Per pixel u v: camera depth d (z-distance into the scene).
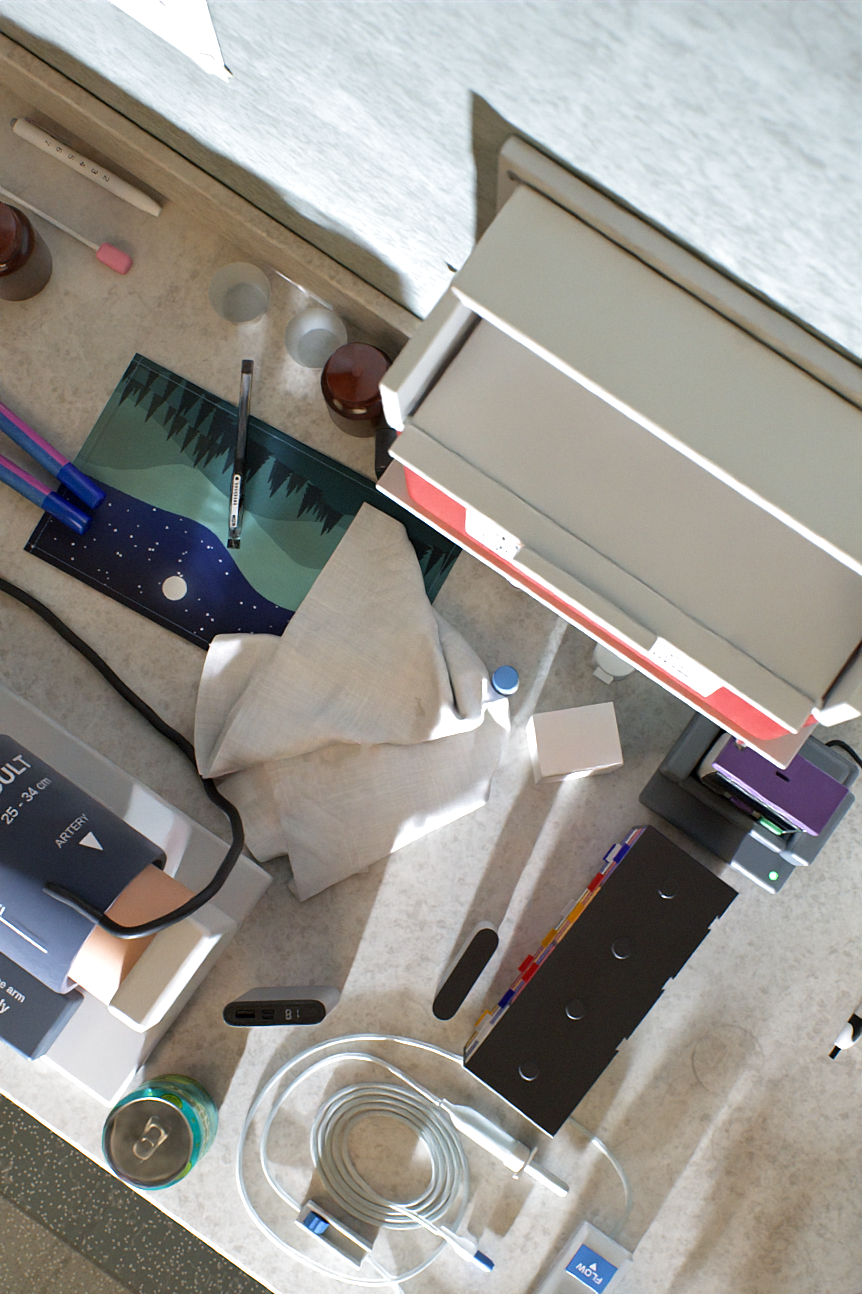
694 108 0.780
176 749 1.473
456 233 1.156
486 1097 1.445
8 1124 2.350
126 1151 1.339
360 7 0.917
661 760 1.465
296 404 1.495
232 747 1.440
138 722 1.476
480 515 0.989
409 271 1.309
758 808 1.347
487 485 0.989
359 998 1.454
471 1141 1.442
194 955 1.292
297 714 1.455
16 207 1.514
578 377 0.936
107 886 1.309
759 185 0.808
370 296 1.410
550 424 0.994
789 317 0.926
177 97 1.285
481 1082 1.312
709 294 0.926
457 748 1.464
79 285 1.508
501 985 1.452
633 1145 1.440
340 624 1.473
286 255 1.423
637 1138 1.440
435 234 1.187
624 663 1.420
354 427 1.447
